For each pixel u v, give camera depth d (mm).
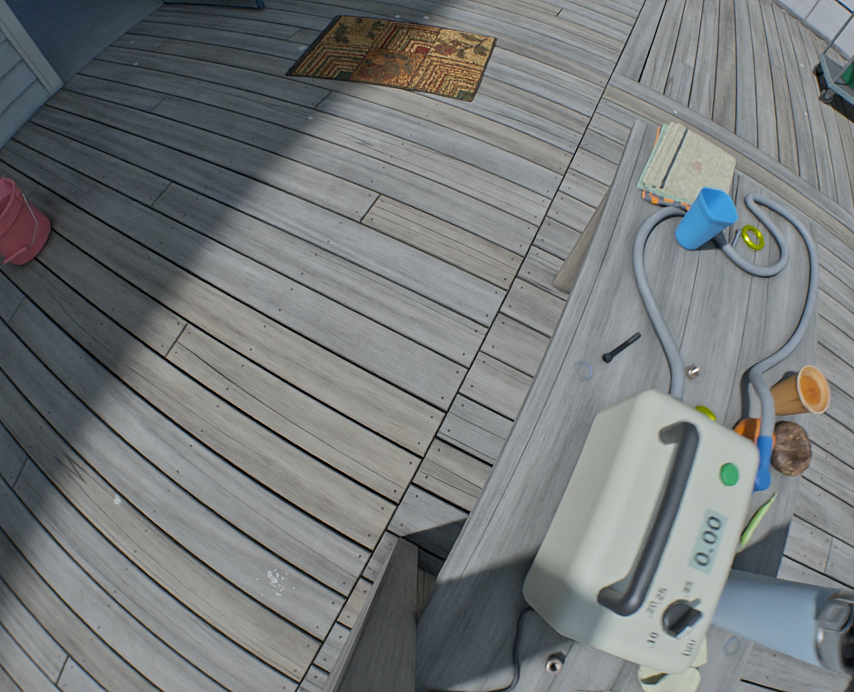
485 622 424
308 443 1089
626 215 617
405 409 1129
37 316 1185
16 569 894
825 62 1810
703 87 1730
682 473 288
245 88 1573
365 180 1387
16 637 819
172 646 880
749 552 448
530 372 1175
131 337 1170
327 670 895
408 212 1343
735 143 1586
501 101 1568
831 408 1162
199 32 1773
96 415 1096
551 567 368
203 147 1446
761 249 614
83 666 823
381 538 1052
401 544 905
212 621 915
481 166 1425
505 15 1834
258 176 1390
